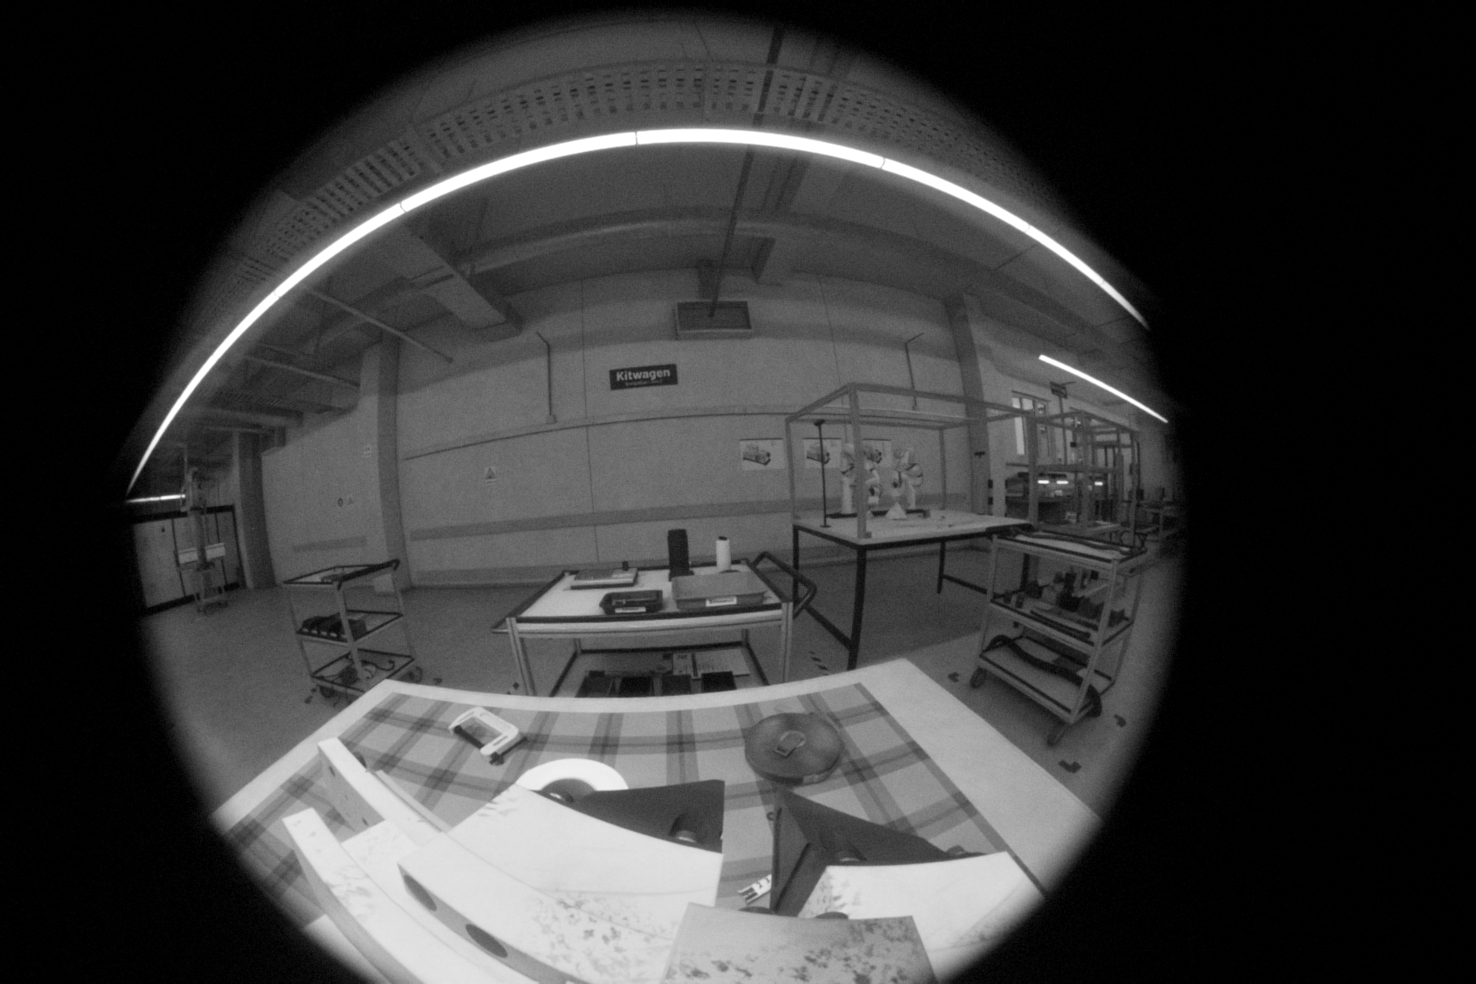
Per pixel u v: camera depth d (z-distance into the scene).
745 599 0.883
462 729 0.498
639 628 0.845
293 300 2.013
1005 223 1.588
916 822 0.244
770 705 0.567
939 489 4.283
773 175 1.799
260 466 4.610
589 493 4.499
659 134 0.990
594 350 4.220
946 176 1.399
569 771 0.375
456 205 2.058
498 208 2.297
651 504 4.492
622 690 1.057
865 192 2.048
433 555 4.714
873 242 2.228
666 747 0.487
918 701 0.470
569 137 1.578
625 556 4.600
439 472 4.526
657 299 4.081
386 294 2.419
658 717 0.571
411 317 3.871
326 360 3.974
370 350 3.825
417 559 4.738
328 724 0.436
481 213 2.117
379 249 1.686
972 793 0.244
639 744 0.498
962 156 0.666
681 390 4.267
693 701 0.615
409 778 0.365
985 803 0.219
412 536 4.666
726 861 0.267
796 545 2.815
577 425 4.325
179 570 2.048
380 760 0.386
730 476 4.404
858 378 4.121
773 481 4.391
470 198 2.029
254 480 4.457
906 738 0.393
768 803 0.345
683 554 1.204
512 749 0.465
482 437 4.382
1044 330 3.332
